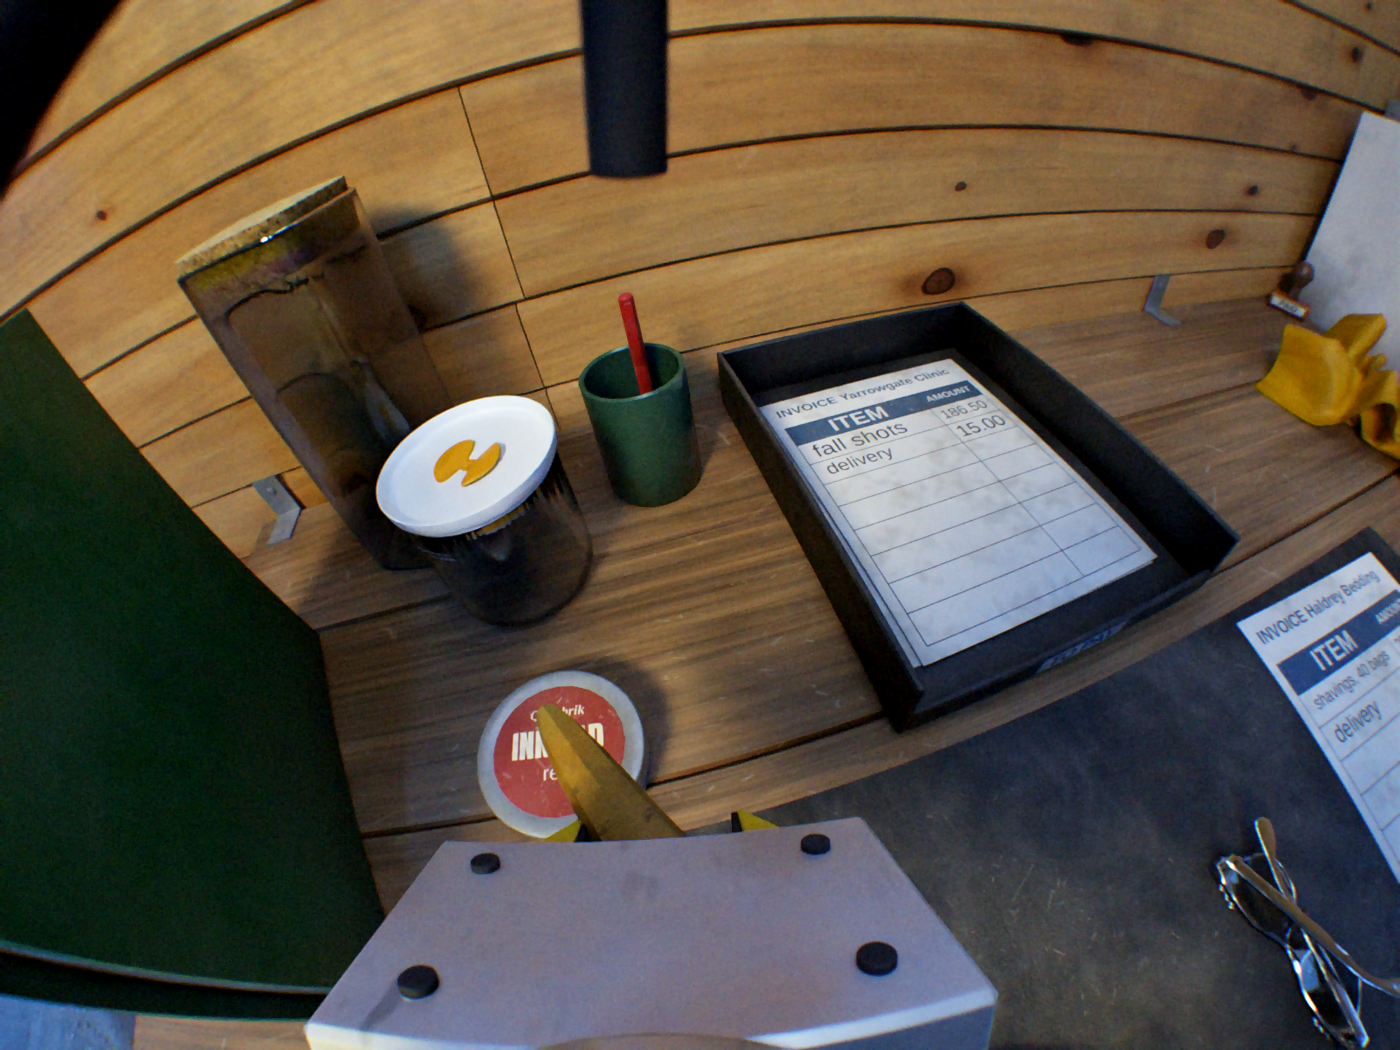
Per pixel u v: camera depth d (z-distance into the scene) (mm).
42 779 98
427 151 314
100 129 218
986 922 205
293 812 221
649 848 103
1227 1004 146
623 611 358
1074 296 519
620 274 419
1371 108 350
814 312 480
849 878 86
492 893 86
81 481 173
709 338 478
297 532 467
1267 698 236
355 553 433
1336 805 184
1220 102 357
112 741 135
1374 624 240
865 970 62
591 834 154
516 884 90
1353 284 427
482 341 429
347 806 275
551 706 190
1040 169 405
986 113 363
